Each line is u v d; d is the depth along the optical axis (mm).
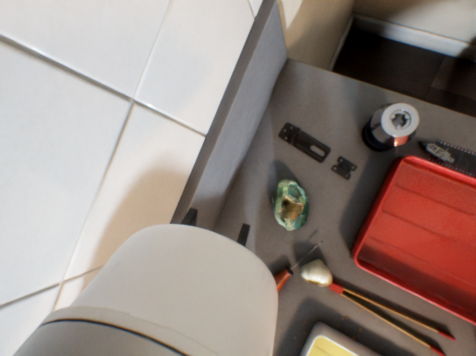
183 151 316
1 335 189
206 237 114
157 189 298
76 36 149
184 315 85
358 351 416
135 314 82
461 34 1071
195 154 348
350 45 1304
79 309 74
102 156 204
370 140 406
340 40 1222
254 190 500
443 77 1199
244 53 345
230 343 84
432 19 1059
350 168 457
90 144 189
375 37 1276
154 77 219
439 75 1204
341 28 1121
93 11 152
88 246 233
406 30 1161
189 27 233
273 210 462
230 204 512
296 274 478
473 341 407
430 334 422
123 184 241
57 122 160
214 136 353
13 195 155
